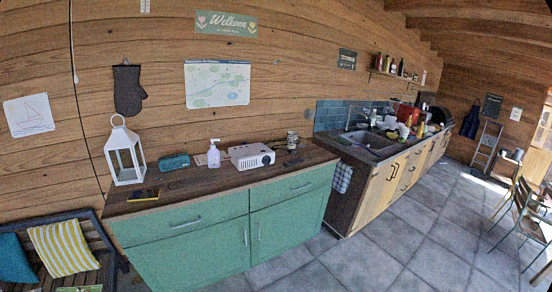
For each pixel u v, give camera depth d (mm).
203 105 1085
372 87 1959
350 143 1438
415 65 2470
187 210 781
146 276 772
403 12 1779
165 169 922
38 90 538
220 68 1051
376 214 1721
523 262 919
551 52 785
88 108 730
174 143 1075
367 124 1993
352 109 1871
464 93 3119
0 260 404
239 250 1083
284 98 1382
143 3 683
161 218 722
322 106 1618
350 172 1347
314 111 1519
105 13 608
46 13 432
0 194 492
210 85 1060
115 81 737
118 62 741
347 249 1510
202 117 1111
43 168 651
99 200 904
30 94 516
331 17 1312
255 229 1072
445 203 2062
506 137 2431
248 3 967
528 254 971
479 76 2733
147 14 724
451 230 1591
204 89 1051
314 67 1419
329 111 1686
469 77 2935
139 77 831
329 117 1717
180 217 773
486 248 1247
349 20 1419
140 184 807
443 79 3483
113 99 793
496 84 2445
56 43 521
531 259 901
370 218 1648
